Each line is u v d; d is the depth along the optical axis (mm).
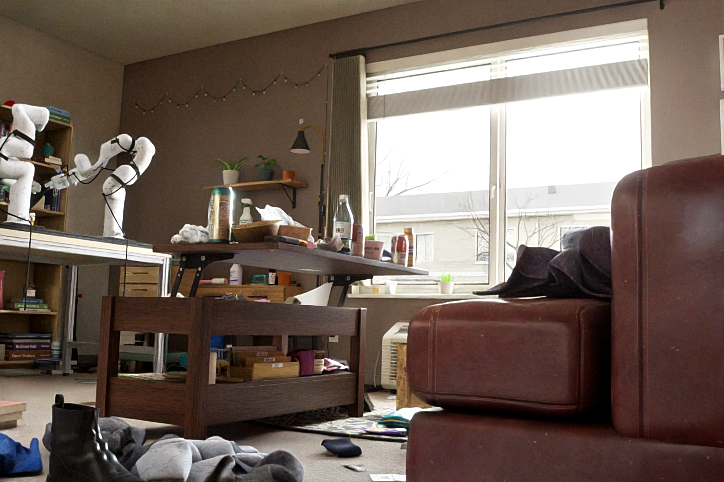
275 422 2747
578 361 948
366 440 2434
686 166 902
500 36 4229
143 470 1536
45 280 4970
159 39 5281
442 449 1018
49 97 5211
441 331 1046
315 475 1848
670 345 876
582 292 1239
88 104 5521
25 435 2261
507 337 995
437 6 4461
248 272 4966
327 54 4838
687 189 886
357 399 2981
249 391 2380
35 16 4901
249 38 5200
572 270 1117
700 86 3646
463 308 1044
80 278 5419
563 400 949
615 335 920
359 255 2491
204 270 5166
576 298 1156
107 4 4693
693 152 3630
